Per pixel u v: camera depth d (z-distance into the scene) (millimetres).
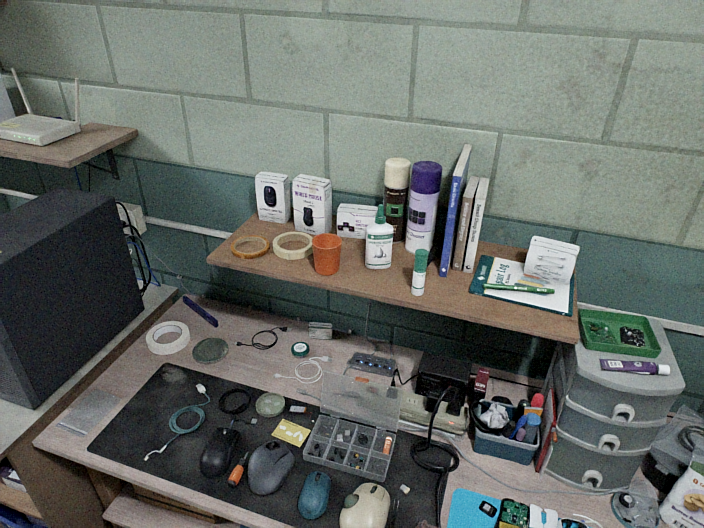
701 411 1257
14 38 1364
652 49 900
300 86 1160
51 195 1347
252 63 1170
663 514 1015
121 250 1410
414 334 1438
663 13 868
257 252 1138
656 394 902
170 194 1471
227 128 1287
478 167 1119
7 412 1238
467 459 1133
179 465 1117
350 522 981
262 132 1259
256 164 1315
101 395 1285
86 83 1364
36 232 1183
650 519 1022
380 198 1246
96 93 1368
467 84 1036
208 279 1608
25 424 1208
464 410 1186
